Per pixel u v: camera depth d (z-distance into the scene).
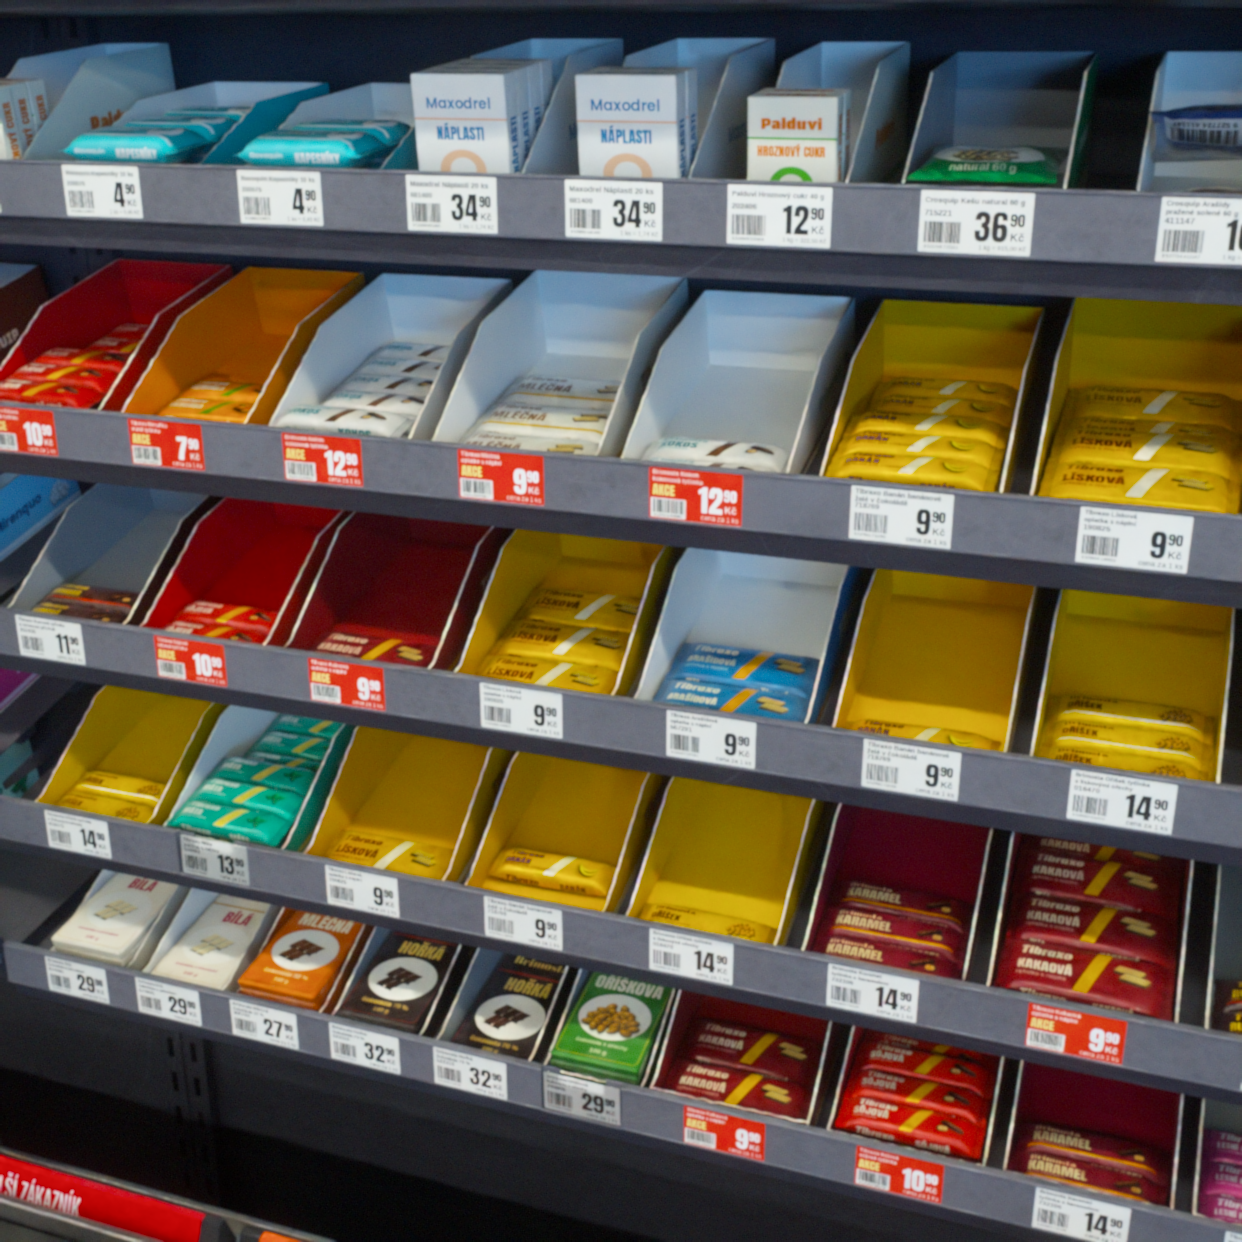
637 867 1.358
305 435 1.206
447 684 1.238
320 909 1.384
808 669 1.234
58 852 1.475
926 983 1.176
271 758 1.502
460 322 1.397
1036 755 1.148
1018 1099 1.288
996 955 1.216
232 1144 1.894
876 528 1.070
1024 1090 1.330
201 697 1.352
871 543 1.075
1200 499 1.012
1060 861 1.271
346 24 1.363
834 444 1.129
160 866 1.415
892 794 1.147
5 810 1.461
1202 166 1.149
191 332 1.371
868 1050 1.334
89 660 1.362
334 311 1.366
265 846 1.371
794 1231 1.636
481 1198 1.778
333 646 1.318
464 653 1.265
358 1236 1.870
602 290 1.330
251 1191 1.910
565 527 1.171
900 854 1.345
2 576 1.497
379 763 1.484
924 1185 1.232
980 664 1.248
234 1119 1.878
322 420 1.219
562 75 1.150
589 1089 1.321
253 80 1.412
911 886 1.311
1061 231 0.958
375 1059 1.394
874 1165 1.242
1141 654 1.241
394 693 1.259
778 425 1.227
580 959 1.300
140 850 1.417
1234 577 0.997
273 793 1.427
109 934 1.517
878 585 1.270
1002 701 1.206
